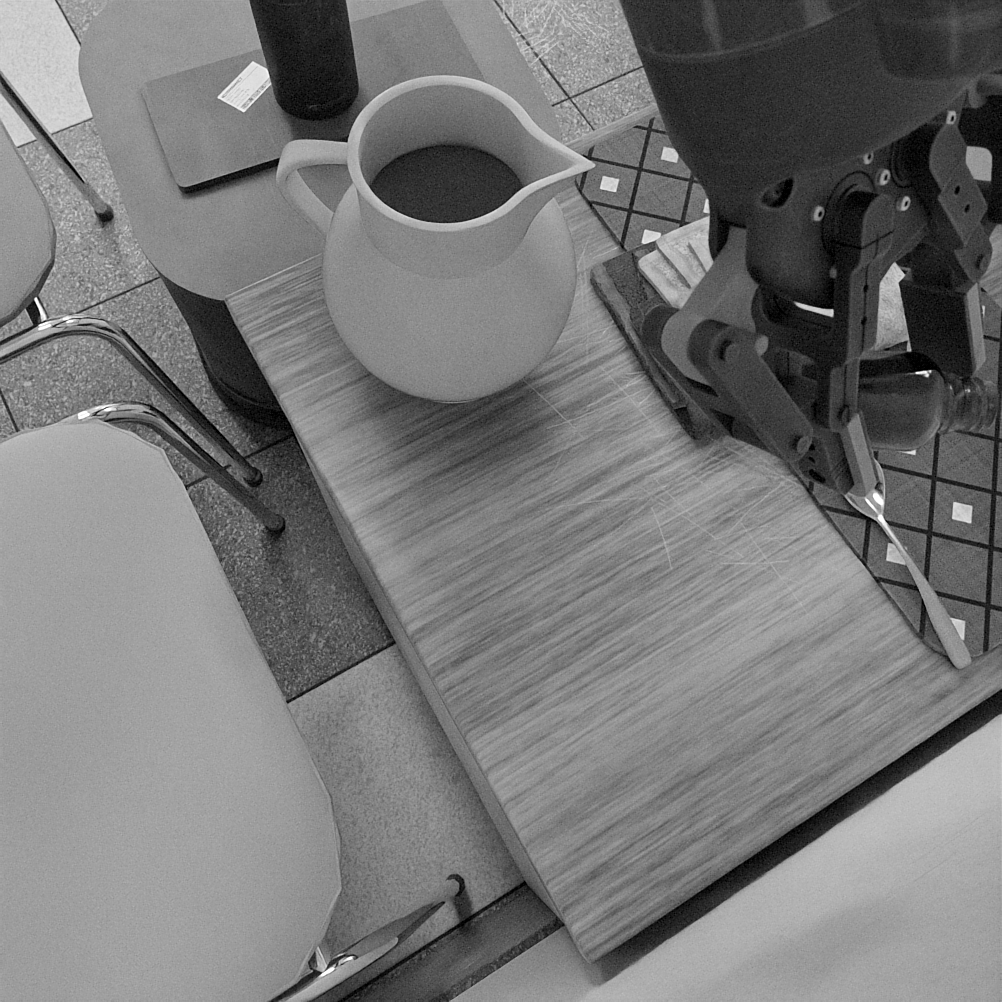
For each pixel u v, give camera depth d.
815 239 0.215
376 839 0.975
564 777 0.469
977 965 0.239
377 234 0.415
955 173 0.227
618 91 1.362
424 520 0.517
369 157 0.424
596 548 0.514
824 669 0.493
